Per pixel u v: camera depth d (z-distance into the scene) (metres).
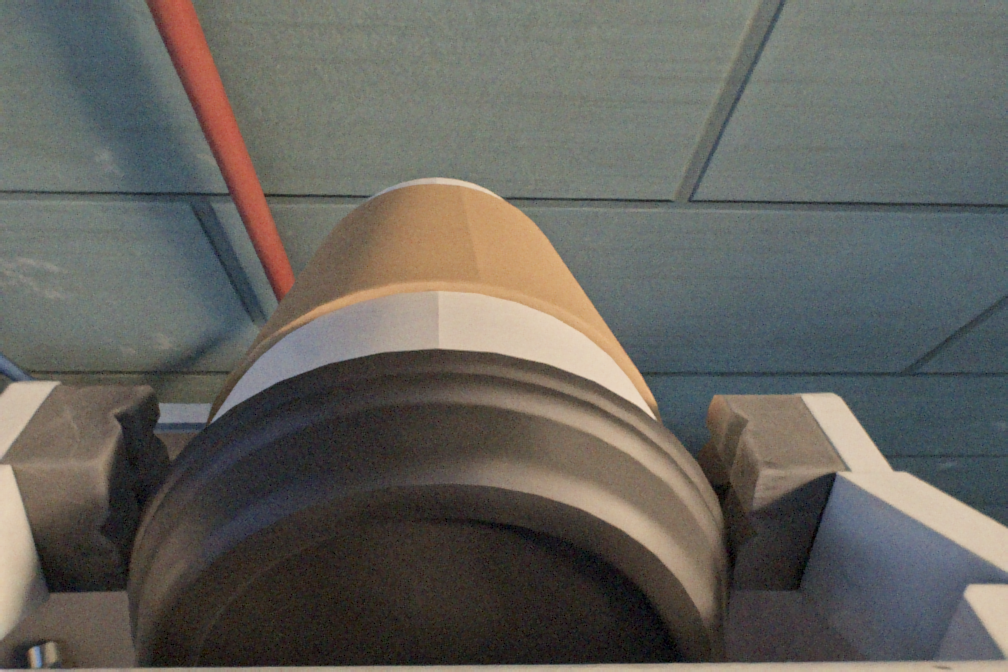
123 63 0.306
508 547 0.077
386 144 0.353
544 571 0.079
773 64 0.313
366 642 0.081
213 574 0.073
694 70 0.315
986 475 0.917
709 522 0.086
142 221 0.405
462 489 0.071
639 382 0.107
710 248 0.441
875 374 0.620
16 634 0.458
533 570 0.079
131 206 0.393
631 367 0.106
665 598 0.078
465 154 0.361
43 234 0.415
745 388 0.642
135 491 0.097
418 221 0.125
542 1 0.283
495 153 0.361
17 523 0.084
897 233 0.430
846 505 0.088
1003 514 1.121
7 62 0.304
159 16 0.258
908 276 0.475
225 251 0.434
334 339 0.089
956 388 0.652
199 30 0.270
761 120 0.344
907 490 0.086
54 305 0.487
